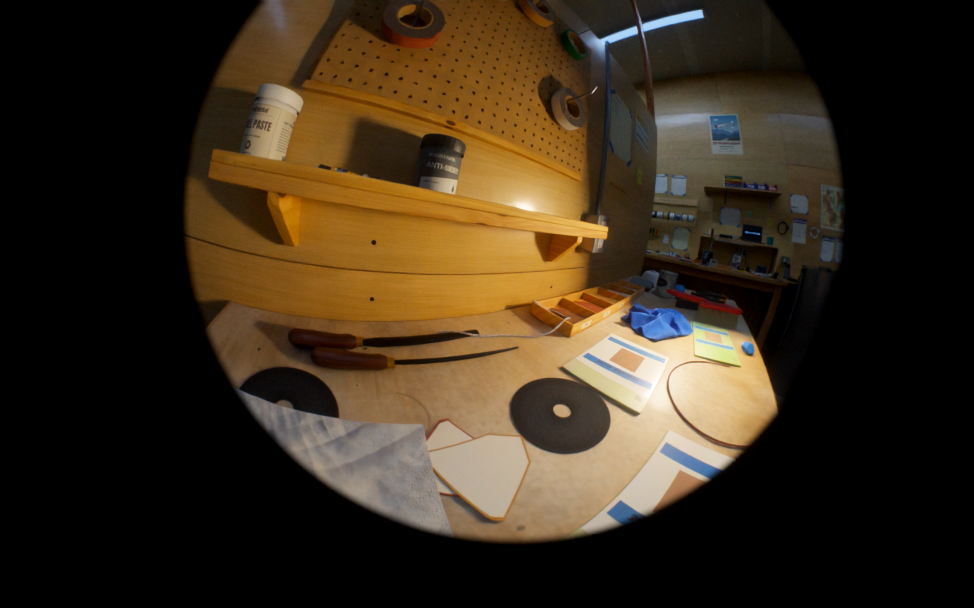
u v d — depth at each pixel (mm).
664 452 72
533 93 398
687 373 200
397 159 277
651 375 212
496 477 72
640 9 1291
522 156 420
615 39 1847
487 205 273
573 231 400
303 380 91
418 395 154
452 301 360
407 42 209
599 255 689
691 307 492
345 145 224
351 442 62
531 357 273
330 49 157
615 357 271
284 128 129
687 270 1528
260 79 101
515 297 459
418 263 315
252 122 87
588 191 596
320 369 121
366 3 161
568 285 589
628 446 98
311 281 202
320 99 183
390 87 232
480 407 160
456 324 333
